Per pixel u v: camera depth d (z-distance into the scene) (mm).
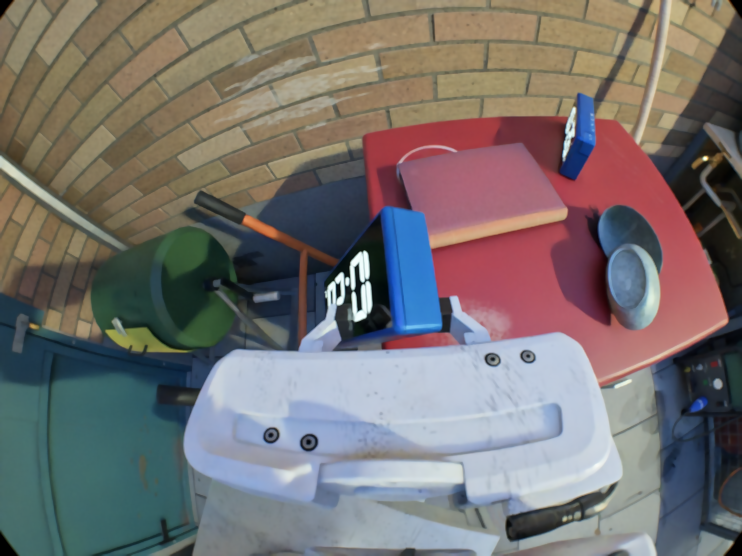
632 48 272
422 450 84
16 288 360
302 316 627
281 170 664
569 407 80
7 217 319
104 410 638
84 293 660
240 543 223
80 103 295
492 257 286
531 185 286
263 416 102
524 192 284
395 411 97
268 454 83
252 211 806
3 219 303
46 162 367
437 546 197
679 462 491
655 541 346
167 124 448
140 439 761
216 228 860
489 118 384
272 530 231
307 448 89
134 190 601
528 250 280
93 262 716
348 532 222
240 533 231
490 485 66
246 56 364
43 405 376
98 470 496
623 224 247
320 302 1213
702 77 226
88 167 461
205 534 230
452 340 260
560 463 64
